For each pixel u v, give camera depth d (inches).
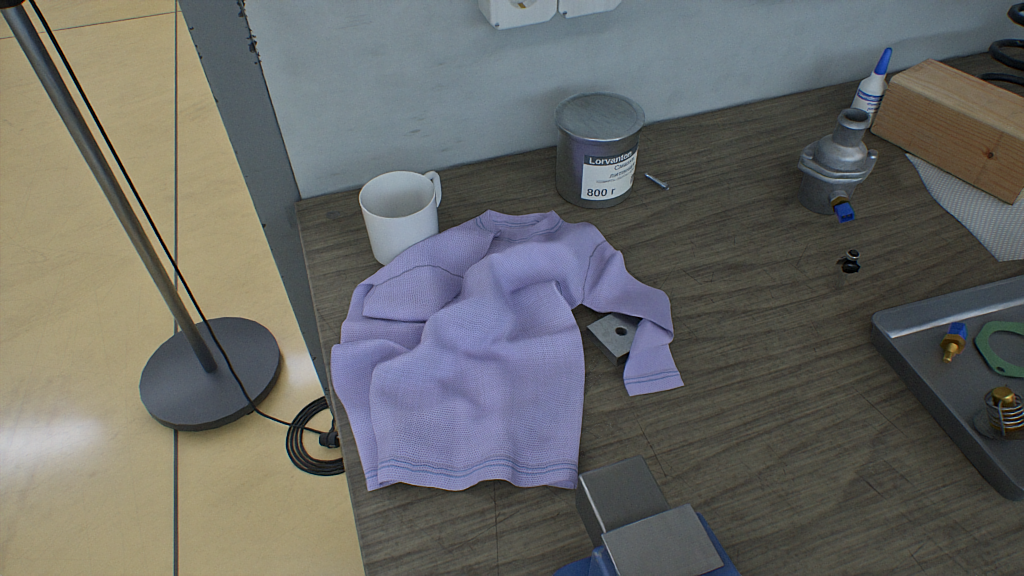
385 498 23.50
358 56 31.32
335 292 30.39
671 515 18.38
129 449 63.56
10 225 86.43
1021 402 23.54
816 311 29.09
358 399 26.05
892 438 24.76
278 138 32.70
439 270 29.87
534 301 28.80
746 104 40.56
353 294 29.66
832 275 30.56
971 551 21.86
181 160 95.59
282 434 64.38
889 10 40.03
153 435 64.56
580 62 35.47
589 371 27.10
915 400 25.88
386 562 21.96
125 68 114.32
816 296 29.69
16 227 86.13
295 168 34.20
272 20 28.99
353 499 23.50
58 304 76.68
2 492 60.75
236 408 64.17
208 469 61.97
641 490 19.65
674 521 18.26
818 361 27.24
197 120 102.72
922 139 35.74
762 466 24.08
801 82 41.65
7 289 78.48
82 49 119.35
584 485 19.81
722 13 36.30
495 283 28.33
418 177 31.27
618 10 34.12
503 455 23.47
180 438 64.28
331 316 29.39
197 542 57.24
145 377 66.90
